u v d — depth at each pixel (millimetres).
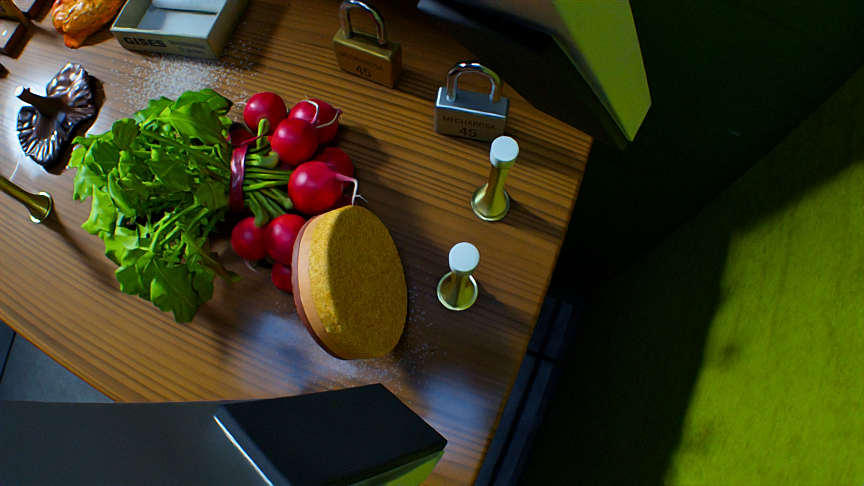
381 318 297
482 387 325
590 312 989
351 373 329
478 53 58
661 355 546
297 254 274
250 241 309
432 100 378
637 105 63
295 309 340
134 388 327
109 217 281
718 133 438
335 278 266
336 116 346
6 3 377
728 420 347
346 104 378
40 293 345
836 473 200
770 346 327
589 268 908
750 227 426
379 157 367
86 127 381
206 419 58
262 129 339
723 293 443
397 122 373
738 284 417
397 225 354
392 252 324
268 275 346
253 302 342
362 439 68
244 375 329
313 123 330
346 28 341
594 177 615
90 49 404
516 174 362
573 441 751
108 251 322
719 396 378
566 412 868
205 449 54
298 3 405
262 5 406
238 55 393
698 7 320
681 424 427
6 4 378
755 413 313
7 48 401
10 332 1137
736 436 325
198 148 316
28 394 1094
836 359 242
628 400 594
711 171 498
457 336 334
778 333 322
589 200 675
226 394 326
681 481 378
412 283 343
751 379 337
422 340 334
